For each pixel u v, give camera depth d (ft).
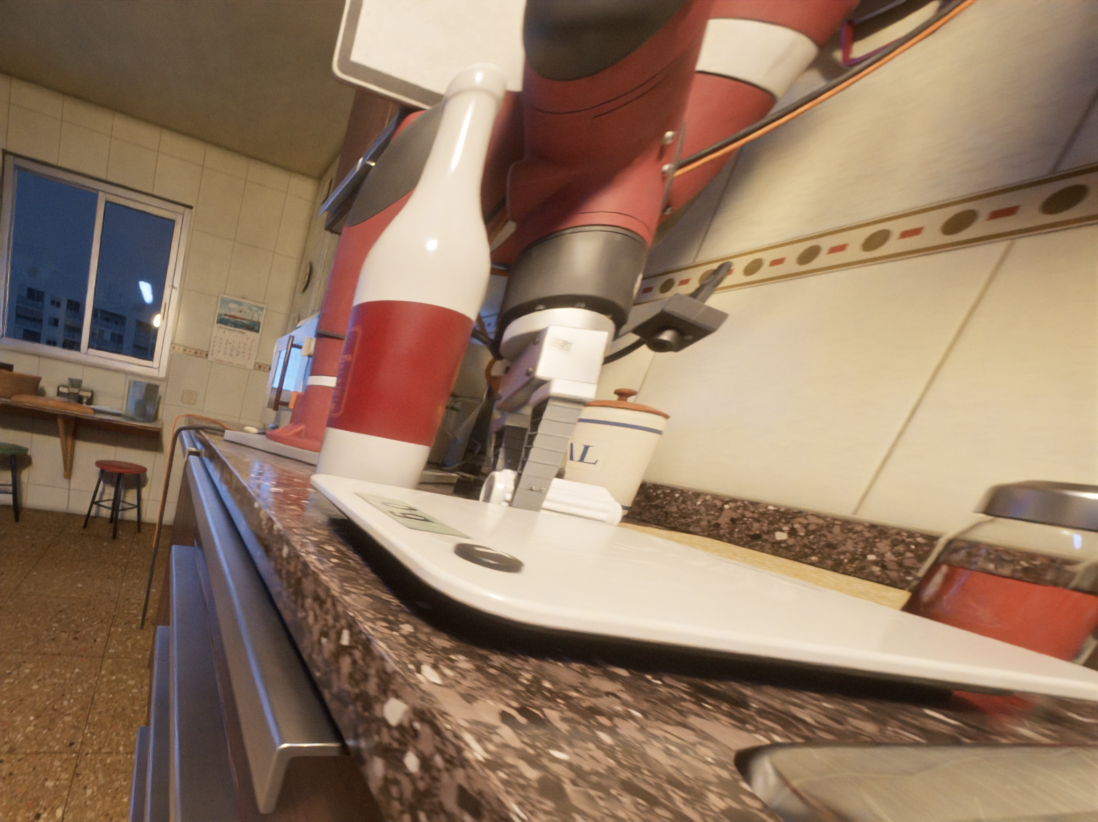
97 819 2.925
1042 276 1.124
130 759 3.445
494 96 0.823
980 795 0.251
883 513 1.307
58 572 6.419
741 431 1.659
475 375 2.776
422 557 0.363
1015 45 1.218
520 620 0.301
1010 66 1.221
